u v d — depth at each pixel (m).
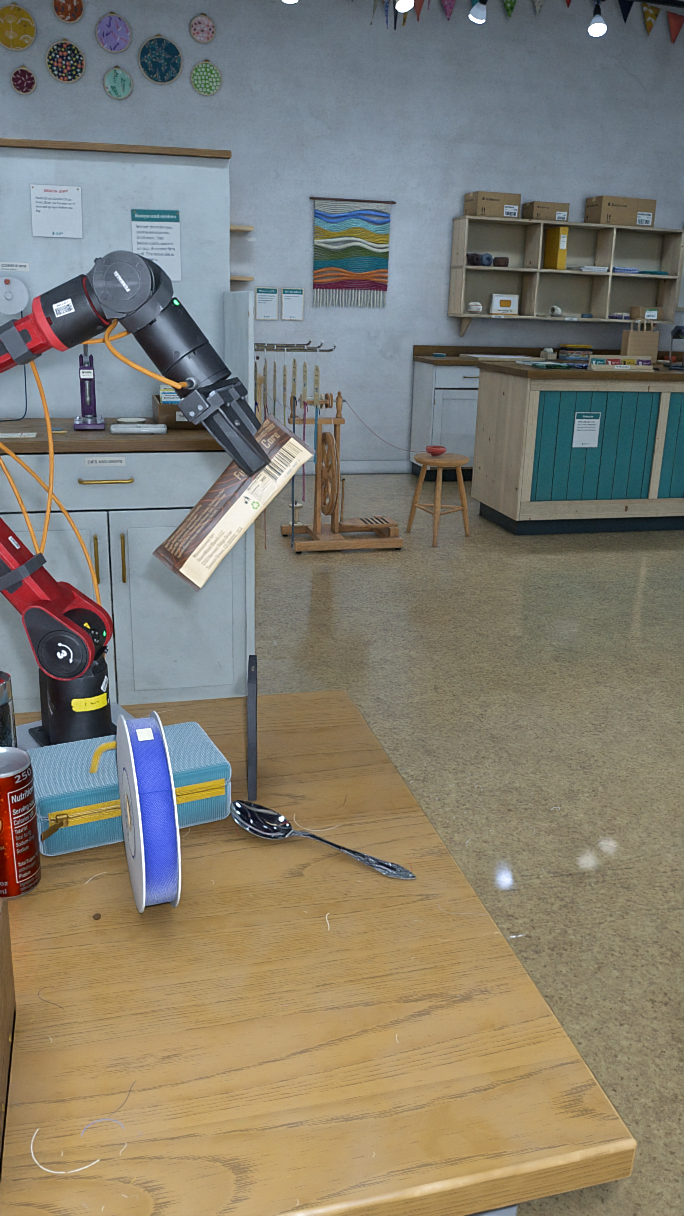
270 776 1.029
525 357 7.093
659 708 3.160
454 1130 0.589
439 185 6.777
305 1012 0.686
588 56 6.748
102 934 0.764
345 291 6.848
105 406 3.026
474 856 2.281
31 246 2.826
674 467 5.574
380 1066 0.639
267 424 0.953
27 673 2.708
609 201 6.859
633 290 7.391
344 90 6.417
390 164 6.647
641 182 7.142
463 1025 0.678
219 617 2.802
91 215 2.841
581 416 5.317
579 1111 0.605
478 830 2.396
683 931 2.019
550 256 7.016
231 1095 0.611
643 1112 1.551
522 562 4.916
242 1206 0.533
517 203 6.709
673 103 7.011
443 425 6.890
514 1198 0.569
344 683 3.295
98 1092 0.609
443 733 2.934
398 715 3.053
